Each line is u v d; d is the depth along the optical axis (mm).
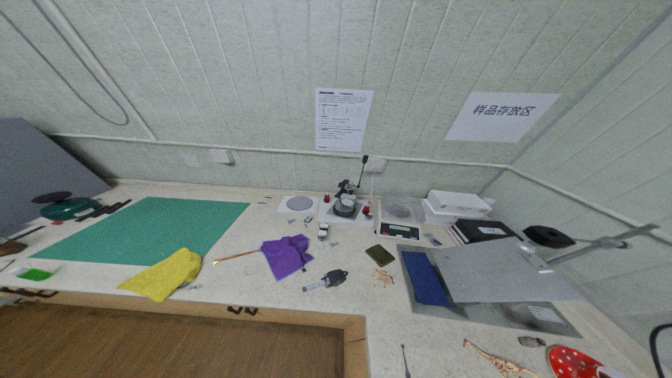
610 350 429
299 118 683
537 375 348
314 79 579
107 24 510
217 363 886
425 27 471
